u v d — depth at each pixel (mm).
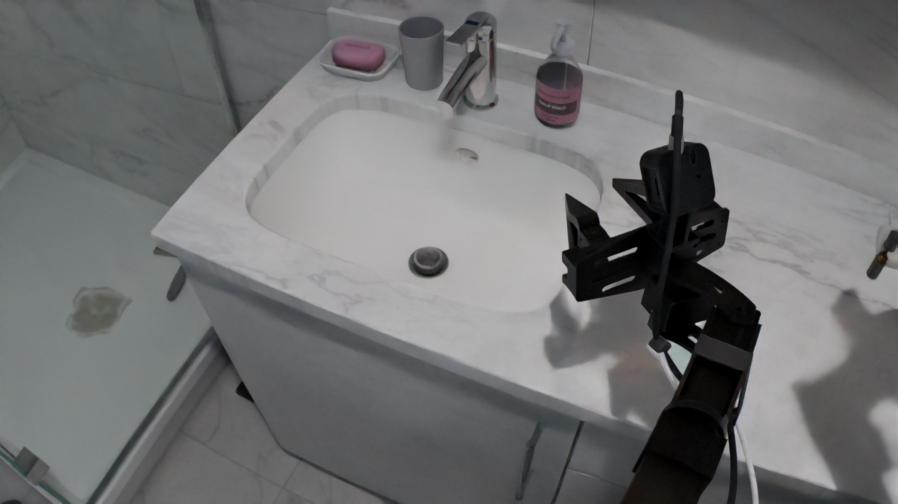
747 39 831
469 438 950
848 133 845
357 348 892
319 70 1106
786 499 706
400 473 1218
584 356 745
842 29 744
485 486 1074
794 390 695
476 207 1107
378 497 1496
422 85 1046
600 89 994
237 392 1635
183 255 889
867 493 600
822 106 839
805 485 629
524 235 1073
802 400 685
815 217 859
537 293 999
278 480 1527
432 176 1123
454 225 1096
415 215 1113
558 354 749
